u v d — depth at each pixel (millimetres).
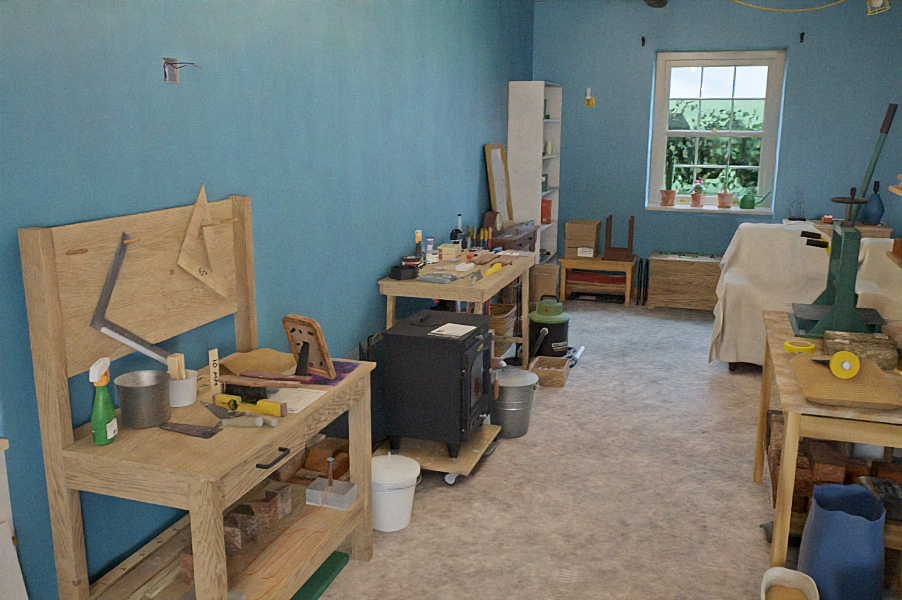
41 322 2089
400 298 4737
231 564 2535
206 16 2795
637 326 6522
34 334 2105
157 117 2593
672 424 4436
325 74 3651
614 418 4521
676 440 4216
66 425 2166
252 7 3058
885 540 2880
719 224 7228
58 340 2118
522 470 3848
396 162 4524
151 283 2530
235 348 3120
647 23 7074
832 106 6745
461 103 5554
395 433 3717
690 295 6996
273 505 2750
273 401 2402
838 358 2471
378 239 4363
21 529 2192
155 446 2170
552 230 7628
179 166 2716
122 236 2373
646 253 7488
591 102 7348
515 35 6803
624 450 4086
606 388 5022
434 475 3790
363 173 4118
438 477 3769
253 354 2905
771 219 7080
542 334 5519
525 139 6747
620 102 7284
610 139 7379
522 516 3404
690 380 5183
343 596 2830
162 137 2623
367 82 4082
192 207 2699
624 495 3598
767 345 3593
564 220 7671
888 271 5315
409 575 2962
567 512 3441
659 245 7435
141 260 2478
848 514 2838
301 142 3489
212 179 2898
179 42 2669
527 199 6847
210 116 2859
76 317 2241
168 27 2611
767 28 6780
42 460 2244
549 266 6879
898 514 2858
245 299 2982
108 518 2515
